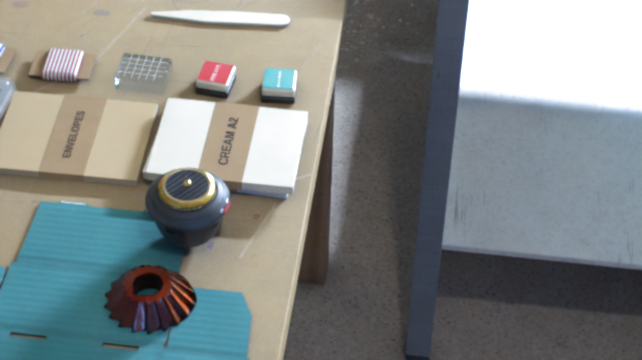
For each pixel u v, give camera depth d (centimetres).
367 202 258.2
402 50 287.3
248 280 137.7
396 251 250.2
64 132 149.9
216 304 135.1
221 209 136.0
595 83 246.1
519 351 235.7
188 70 158.3
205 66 155.9
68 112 152.0
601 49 252.4
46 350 131.0
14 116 151.5
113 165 146.8
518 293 244.3
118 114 152.0
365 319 239.6
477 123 238.6
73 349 131.1
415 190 260.5
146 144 149.0
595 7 260.4
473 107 241.3
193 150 146.8
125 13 164.9
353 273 246.6
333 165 264.5
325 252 239.3
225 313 134.4
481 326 239.2
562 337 237.9
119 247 139.8
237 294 136.0
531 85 245.4
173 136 148.1
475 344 236.5
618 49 252.5
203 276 137.9
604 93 244.4
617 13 259.4
